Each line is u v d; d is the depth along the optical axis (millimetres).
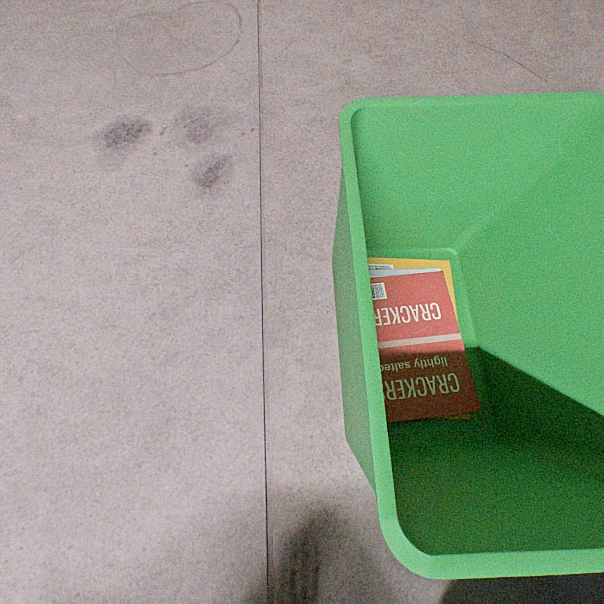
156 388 499
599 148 317
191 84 718
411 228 513
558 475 315
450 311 529
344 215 352
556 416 372
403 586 421
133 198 615
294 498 452
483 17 806
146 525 439
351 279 323
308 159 652
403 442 474
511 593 421
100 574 421
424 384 489
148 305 544
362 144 344
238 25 786
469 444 464
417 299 535
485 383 501
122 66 733
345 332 403
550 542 195
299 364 515
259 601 414
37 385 498
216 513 445
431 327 519
